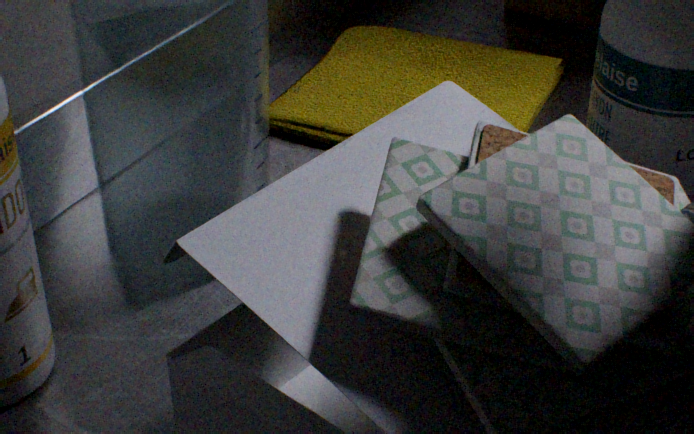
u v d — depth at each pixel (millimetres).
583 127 502
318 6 978
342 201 506
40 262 705
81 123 741
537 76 892
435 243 464
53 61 745
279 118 843
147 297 676
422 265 455
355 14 1035
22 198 554
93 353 632
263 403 490
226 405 499
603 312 434
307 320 453
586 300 436
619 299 440
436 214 452
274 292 459
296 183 507
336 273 475
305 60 952
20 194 550
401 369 449
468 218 453
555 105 888
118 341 641
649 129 594
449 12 1042
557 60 910
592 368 447
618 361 452
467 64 913
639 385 446
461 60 916
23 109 733
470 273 446
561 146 491
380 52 933
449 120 567
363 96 875
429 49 930
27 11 708
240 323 554
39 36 725
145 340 642
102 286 685
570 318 429
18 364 580
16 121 698
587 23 1005
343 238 490
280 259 472
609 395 440
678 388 487
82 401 598
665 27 564
